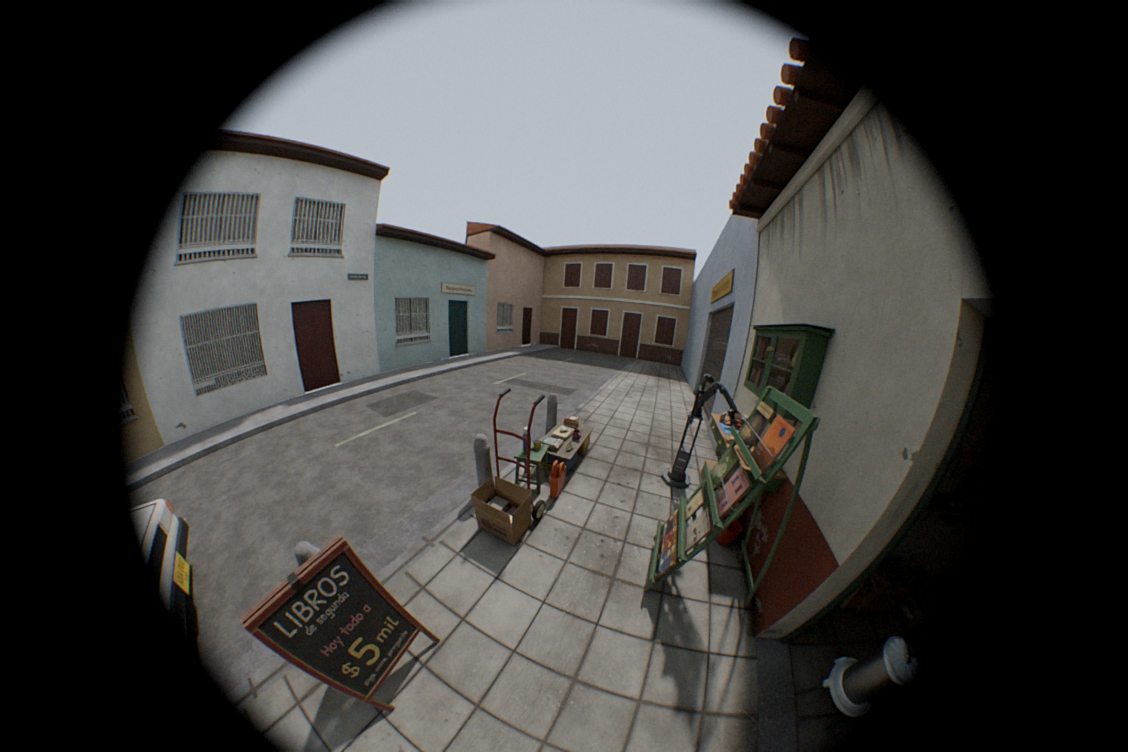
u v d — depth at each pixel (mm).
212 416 1889
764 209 1790
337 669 380
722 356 4399
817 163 655
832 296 954
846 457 778
